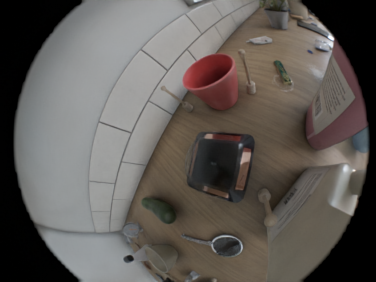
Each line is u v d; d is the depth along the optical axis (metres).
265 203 0.084
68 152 0.129
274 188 0.123
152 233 0.249
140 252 0.163
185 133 0.268
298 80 0.114
